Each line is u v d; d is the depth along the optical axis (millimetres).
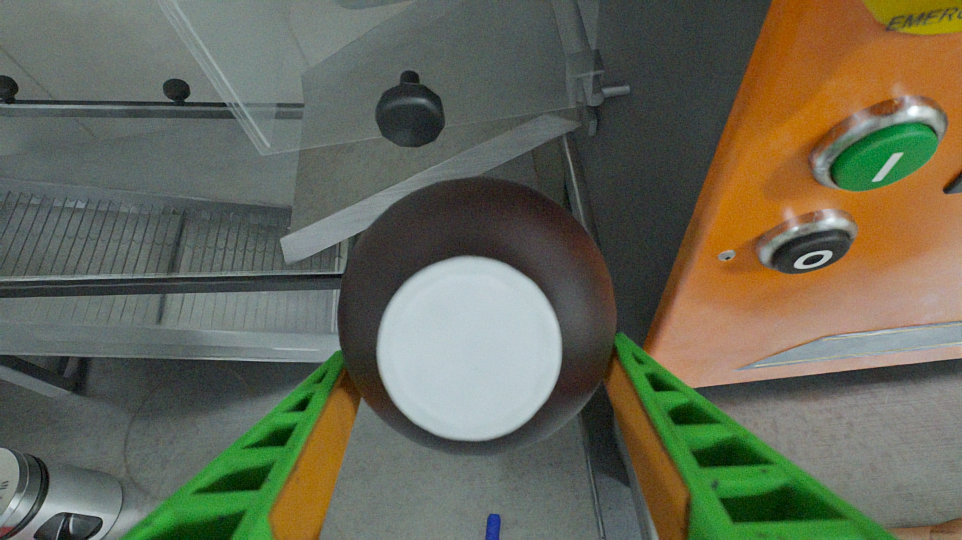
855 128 136
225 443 488
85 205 483
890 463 322
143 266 491
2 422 529
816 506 82
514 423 81
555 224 119
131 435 504
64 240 484
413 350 82
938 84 131
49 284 338
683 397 109
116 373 539
